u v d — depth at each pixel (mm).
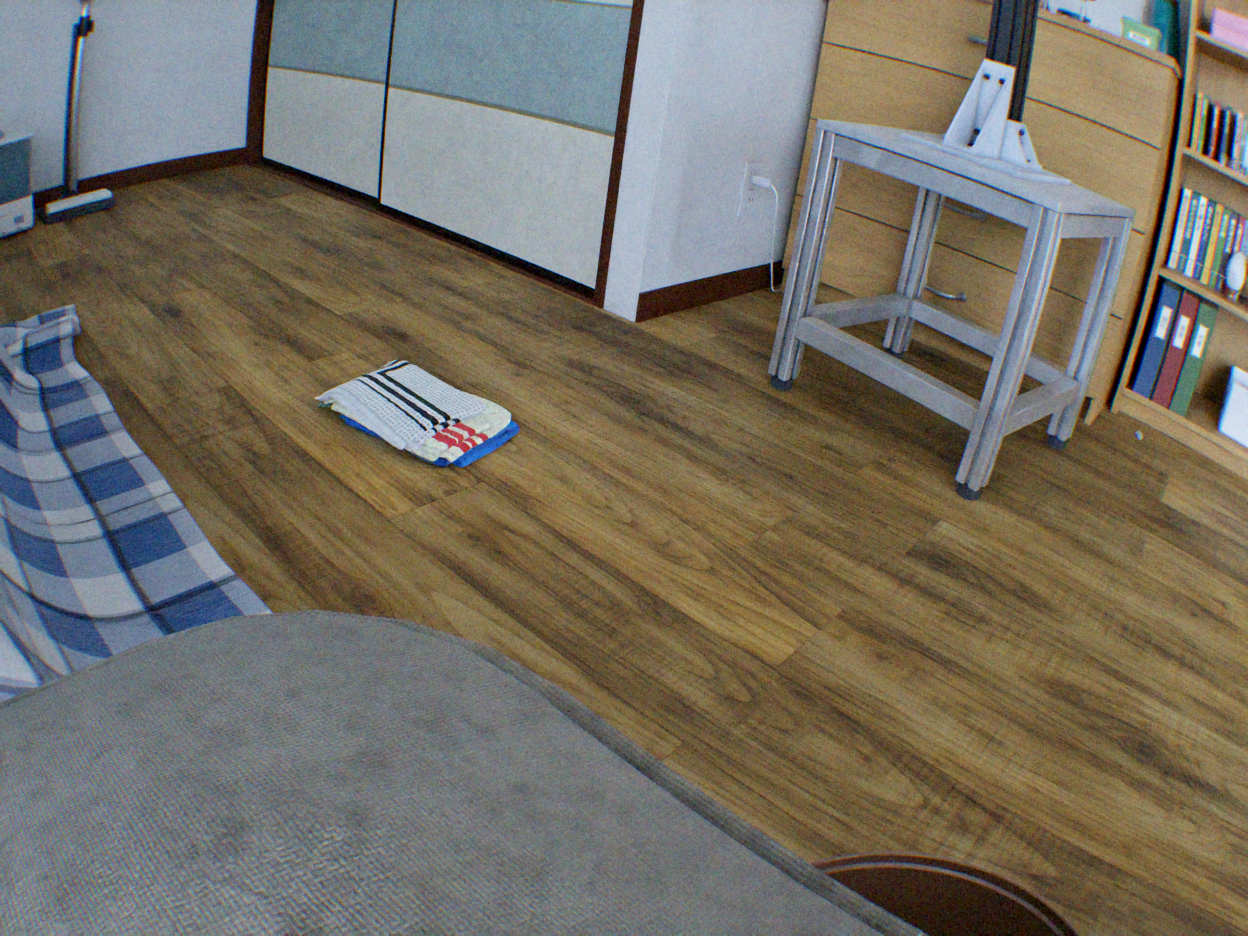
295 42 2400
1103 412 1694
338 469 1117
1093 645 970
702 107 1609
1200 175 1584
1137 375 1762
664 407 1406
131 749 73
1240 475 1524
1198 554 1202
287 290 1665
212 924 52
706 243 1806
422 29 1944
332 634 108
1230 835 653
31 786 64
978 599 1040
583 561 1018
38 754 71
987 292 1678
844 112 1774
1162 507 1335
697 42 1516
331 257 1872
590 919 68
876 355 1354
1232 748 782
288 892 58
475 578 962
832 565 1073
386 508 1056
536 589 960
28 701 85
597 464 1219
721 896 78
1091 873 643
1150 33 1289
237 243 1908
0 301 1484
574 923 67
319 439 1177
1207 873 611
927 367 1745
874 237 1821
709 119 1640
